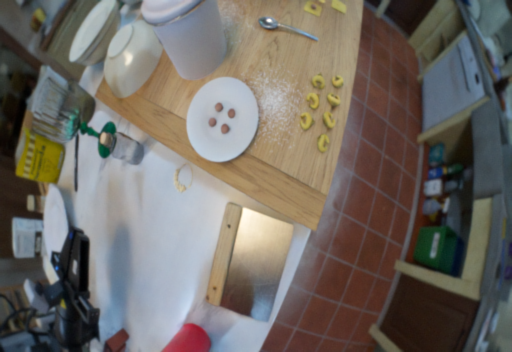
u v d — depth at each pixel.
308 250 1.081
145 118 0.282
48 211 0.242
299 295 1.033
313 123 0.278
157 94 0.289
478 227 0.375
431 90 1.045
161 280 0.262
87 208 0.279
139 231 0.275
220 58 0.287
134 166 0.293
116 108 0.288
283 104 0.283
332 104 0.278
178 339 0.195
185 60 0.242
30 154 0.163
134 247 0.270
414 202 1.096
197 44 0.223
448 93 0.803
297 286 1.044
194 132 0.263
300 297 1.031
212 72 0.292
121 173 0.291
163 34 0.189
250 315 0.245
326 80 0.291
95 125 0.310
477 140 0.469
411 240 0.971
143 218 0.279
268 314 0.245
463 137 0.709
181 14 0.166
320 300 1.023
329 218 1.110
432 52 1.134
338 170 1.158
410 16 1.110
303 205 0.259
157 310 0.251
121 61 0.245
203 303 0.257
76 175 0.285
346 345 0.950
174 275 0.264
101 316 0.237
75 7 0.655
